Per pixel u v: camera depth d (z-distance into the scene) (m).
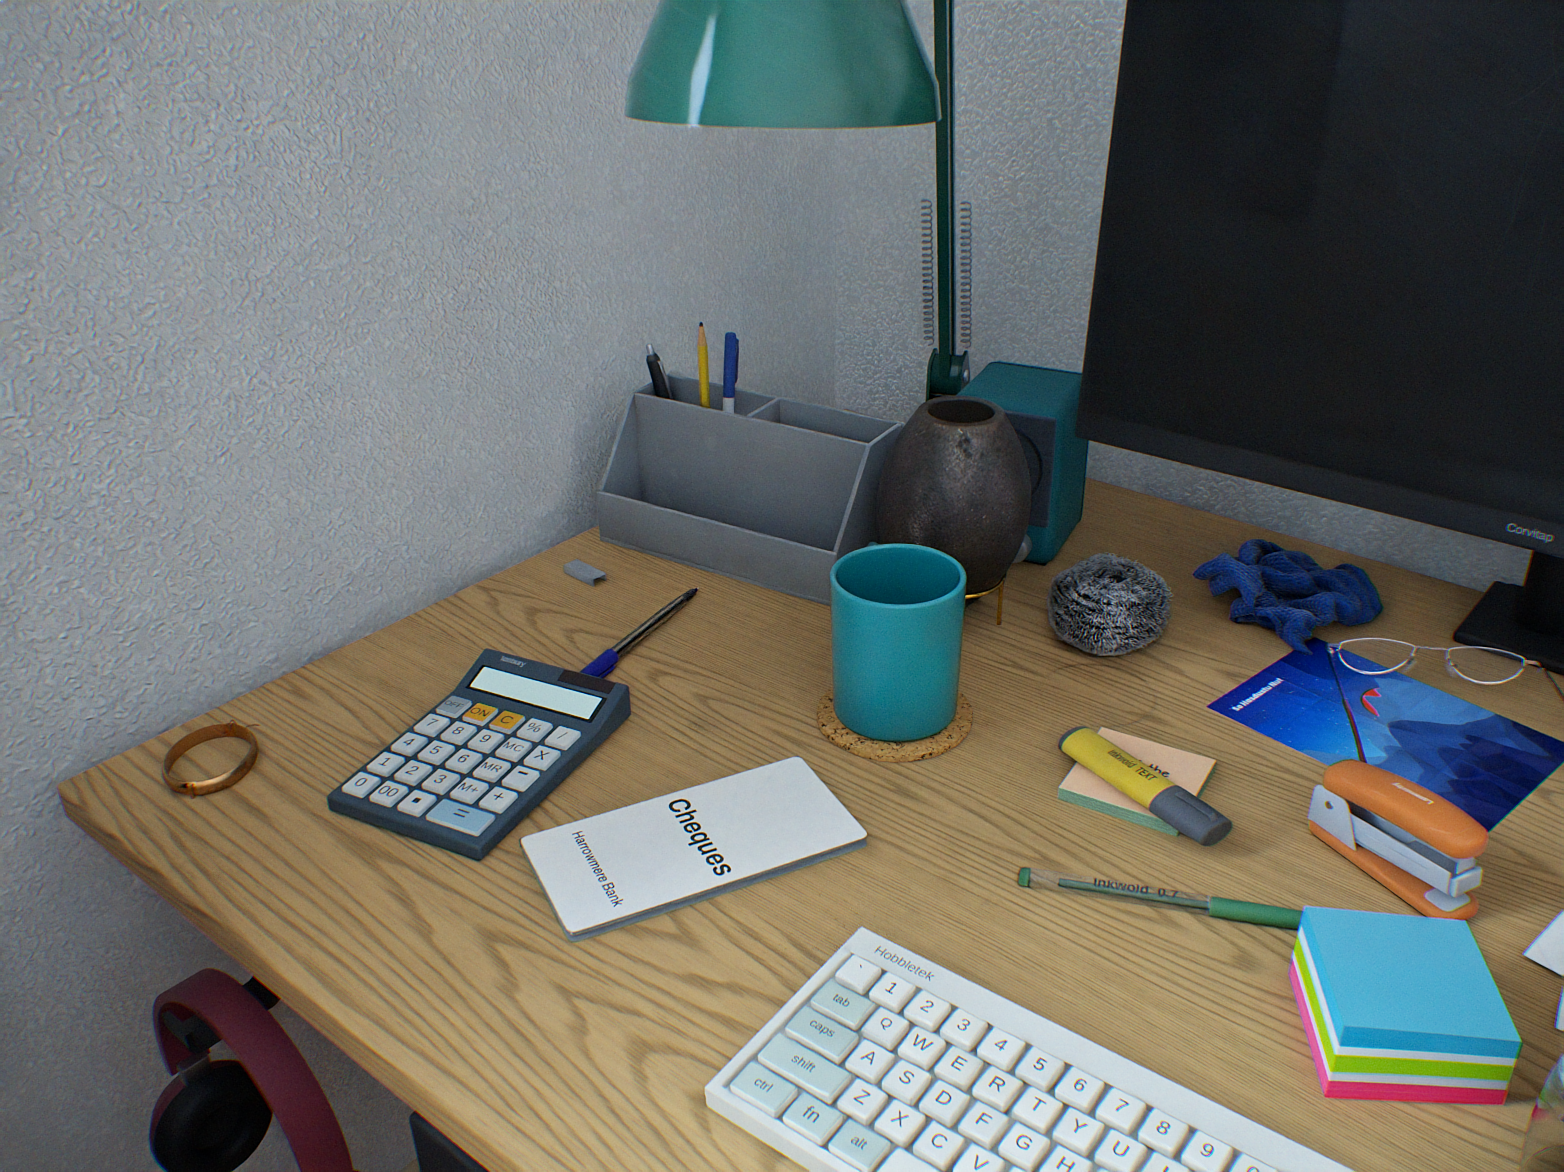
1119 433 0.871
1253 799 0.795
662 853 0.754
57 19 0.738
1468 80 0.692
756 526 1.071
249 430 0.904
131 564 0.868
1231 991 0.665
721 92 0.577
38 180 0.757
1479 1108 0.599
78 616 0.851
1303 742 0.842
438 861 0.761
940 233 1.089
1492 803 0.786
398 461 1.004
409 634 0.976
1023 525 0.924
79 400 0.812
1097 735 0.815
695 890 0.727
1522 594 0.938
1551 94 0.672
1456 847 0.680
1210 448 0.838
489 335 1.033
